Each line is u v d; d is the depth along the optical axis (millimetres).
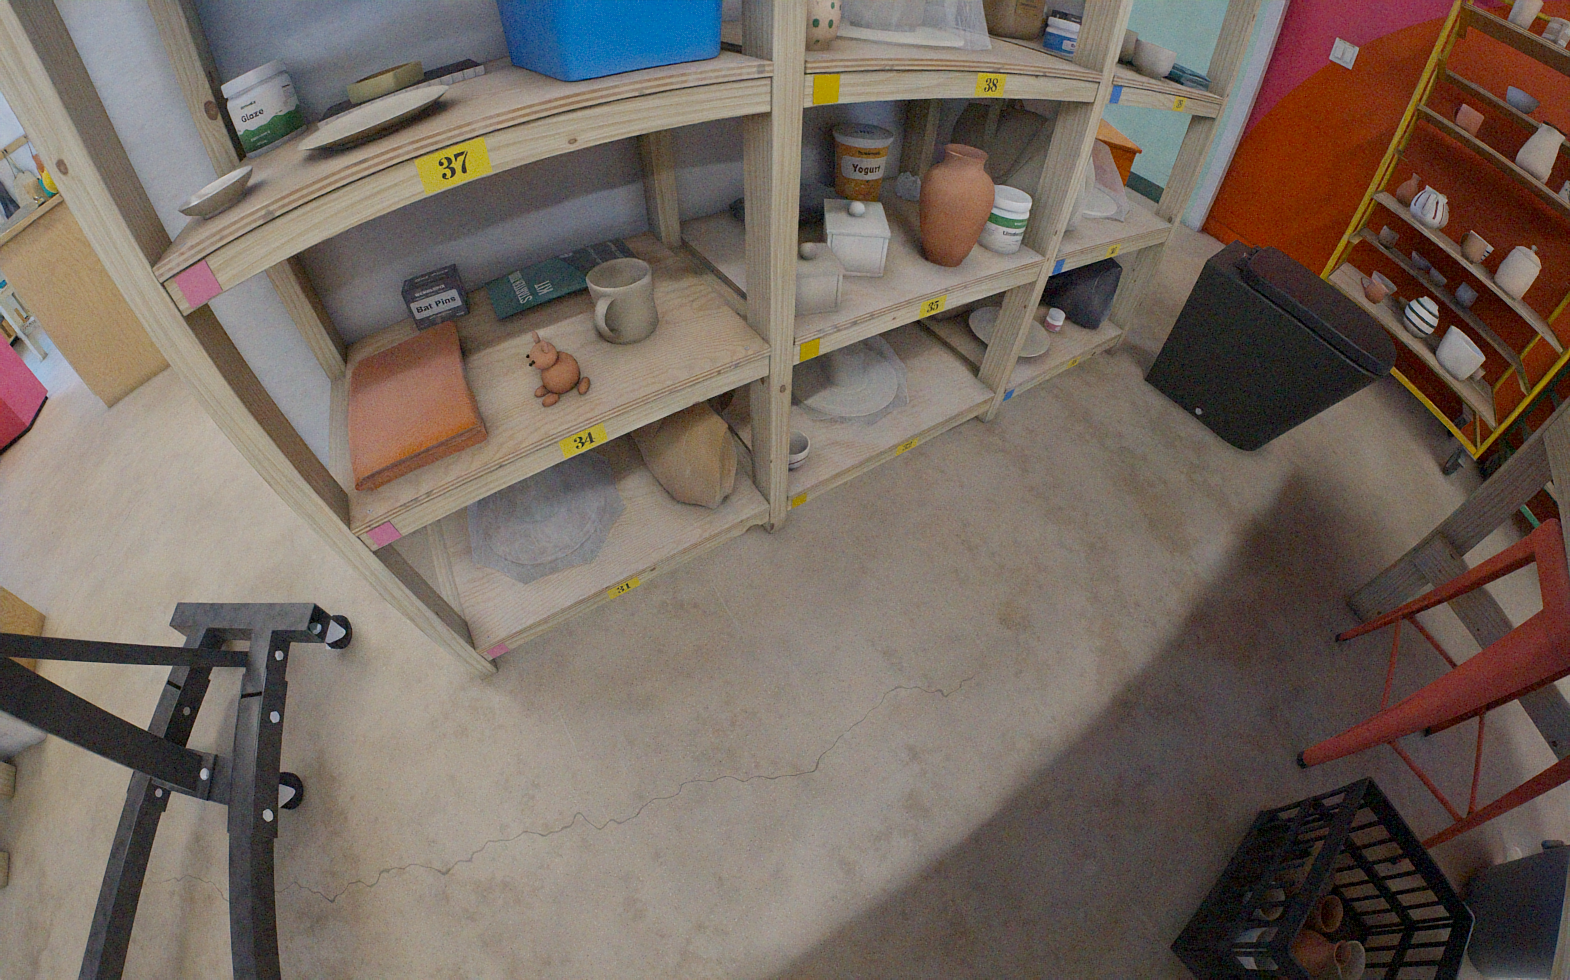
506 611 865
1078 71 620
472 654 821
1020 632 969
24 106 105
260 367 668
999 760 827
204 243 265
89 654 399
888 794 798
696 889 704
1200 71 1858
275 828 597
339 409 675
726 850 742
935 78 538
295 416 762
